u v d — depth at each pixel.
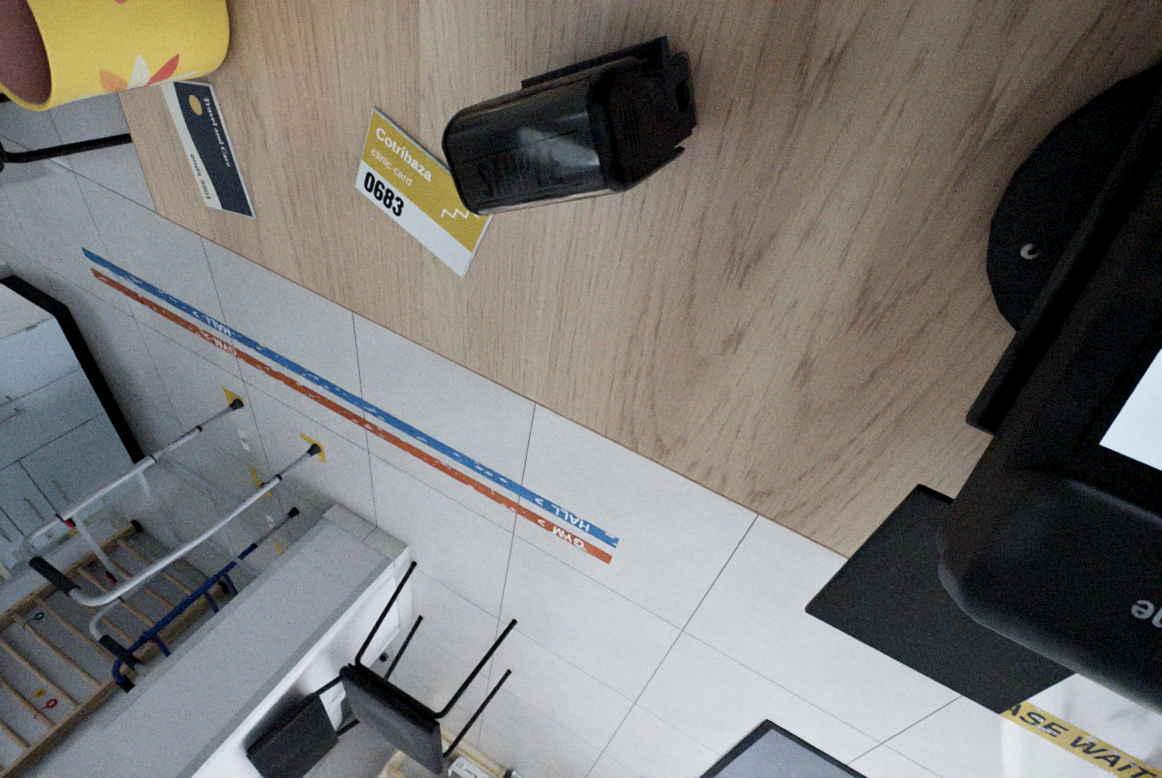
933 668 0.232
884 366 0.263
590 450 1.498
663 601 1.723
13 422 2.566
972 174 0.208
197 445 2.815
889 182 0.222
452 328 0.384
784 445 0.313
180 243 1.862
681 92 0.230
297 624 2.054
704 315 0.291
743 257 0.265
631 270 0.296
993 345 0.237
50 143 1.895
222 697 1.854
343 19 0.292
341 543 2.304
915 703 1.461
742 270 0.269
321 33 0.303
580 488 1.606
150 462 2.048
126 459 3.159
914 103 0.205
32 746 3.245
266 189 0.393
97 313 2.491
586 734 2.564
